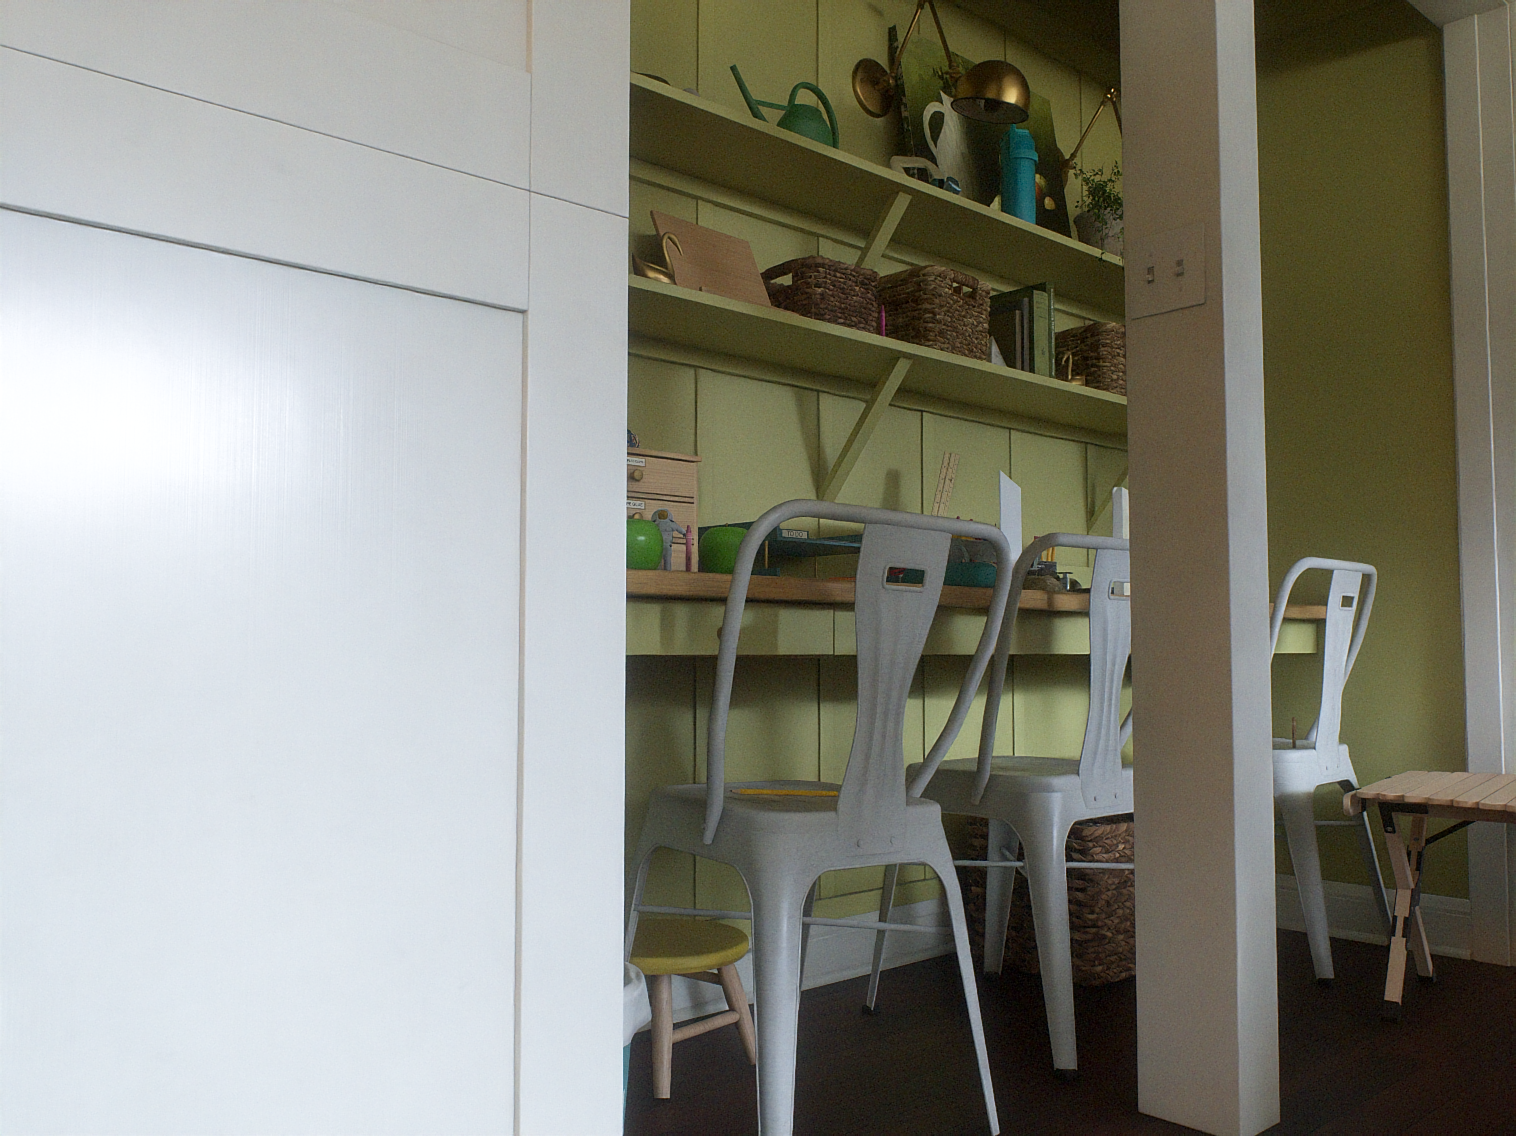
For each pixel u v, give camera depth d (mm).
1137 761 1788
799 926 1543
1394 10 2845
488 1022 830
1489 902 2601
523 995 840
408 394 812
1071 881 2436
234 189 736
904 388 2662
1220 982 1681
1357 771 2842
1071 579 2876
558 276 883
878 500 2643
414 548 810
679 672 2266
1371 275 2862
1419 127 2794
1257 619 1741
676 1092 1846
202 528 723
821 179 2327
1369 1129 1700
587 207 905
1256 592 1743
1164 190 1792
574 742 875
